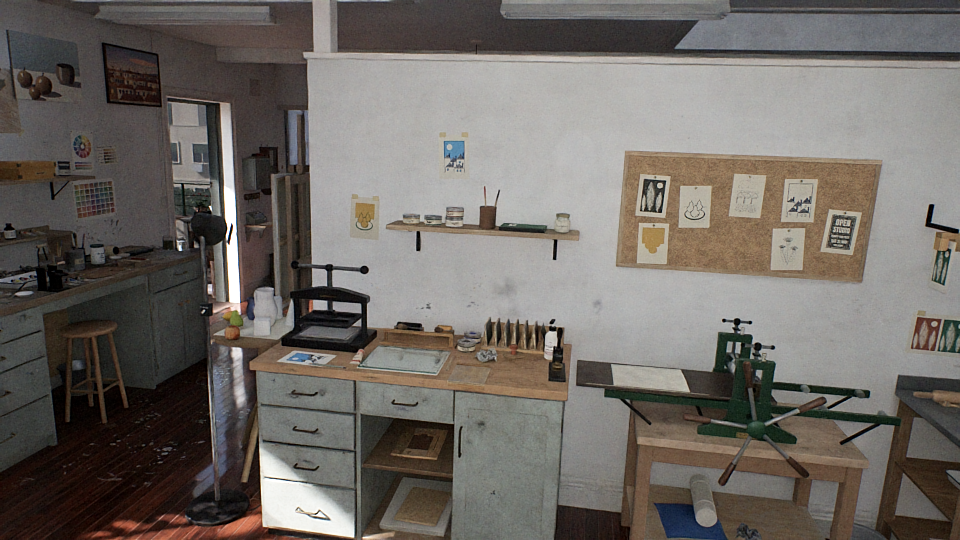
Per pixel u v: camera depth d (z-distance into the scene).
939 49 4.862
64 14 4.387
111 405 4.249
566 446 3.220
